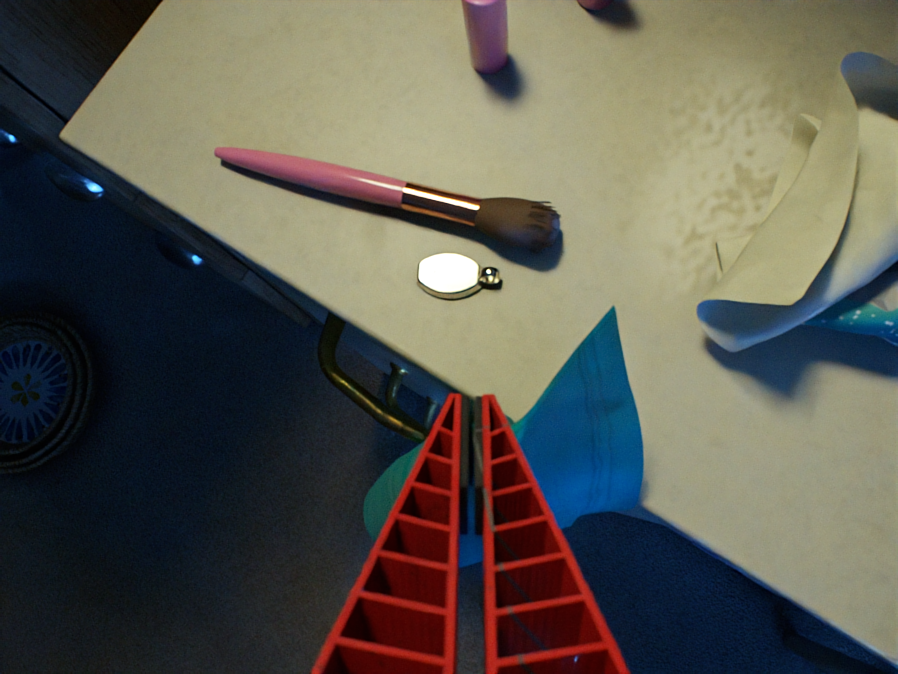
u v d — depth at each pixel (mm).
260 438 1078
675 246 291
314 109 328
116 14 463
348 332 615
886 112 256
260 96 333
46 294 1182
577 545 986
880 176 235
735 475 268
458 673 967
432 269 297
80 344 1110
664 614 952
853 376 271
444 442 163
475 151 312
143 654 1024
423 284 296
